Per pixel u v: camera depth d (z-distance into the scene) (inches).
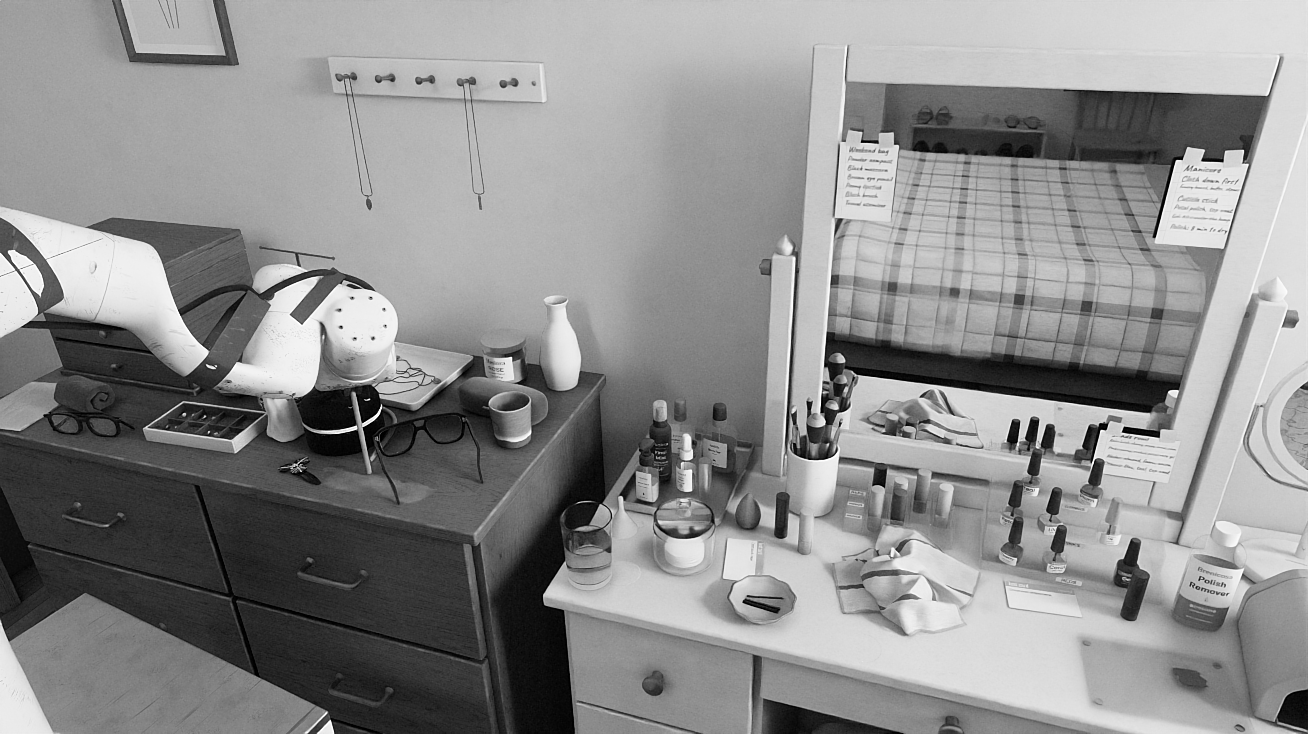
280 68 60.19
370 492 49.89
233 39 60.40
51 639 46.05
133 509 56.68
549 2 51.96
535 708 59.33
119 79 65.27
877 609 46.06
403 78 56.71
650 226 56.32
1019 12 44.26
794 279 50.93
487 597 50.18
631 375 61.99
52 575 63.85
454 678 53.45
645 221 56.28
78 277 30.65
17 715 35.88
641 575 48.99
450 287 63.77
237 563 55.56
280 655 58.65
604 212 56.96
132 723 41.10
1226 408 45.83
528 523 54.11
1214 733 38.88
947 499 50.58
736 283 56.12
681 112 52.31
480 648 51.42
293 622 56.43
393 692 56.11
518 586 53.95
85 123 68.33
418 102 57.85
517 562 53.33
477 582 49.88
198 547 56.18
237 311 34.37
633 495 55.44
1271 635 40.54
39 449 56.11
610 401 63.62
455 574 49.12
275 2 58.03
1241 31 41.61
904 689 42.35
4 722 35.36
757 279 55.52
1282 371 47.73
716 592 47.64
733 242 54.93
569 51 52.90
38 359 83.76
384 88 57.50
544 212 58.42
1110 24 43.21
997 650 43.48
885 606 45.91
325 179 63.14
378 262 64.93
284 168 63.91
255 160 64.46
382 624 53.41
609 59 52.31
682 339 59.29
